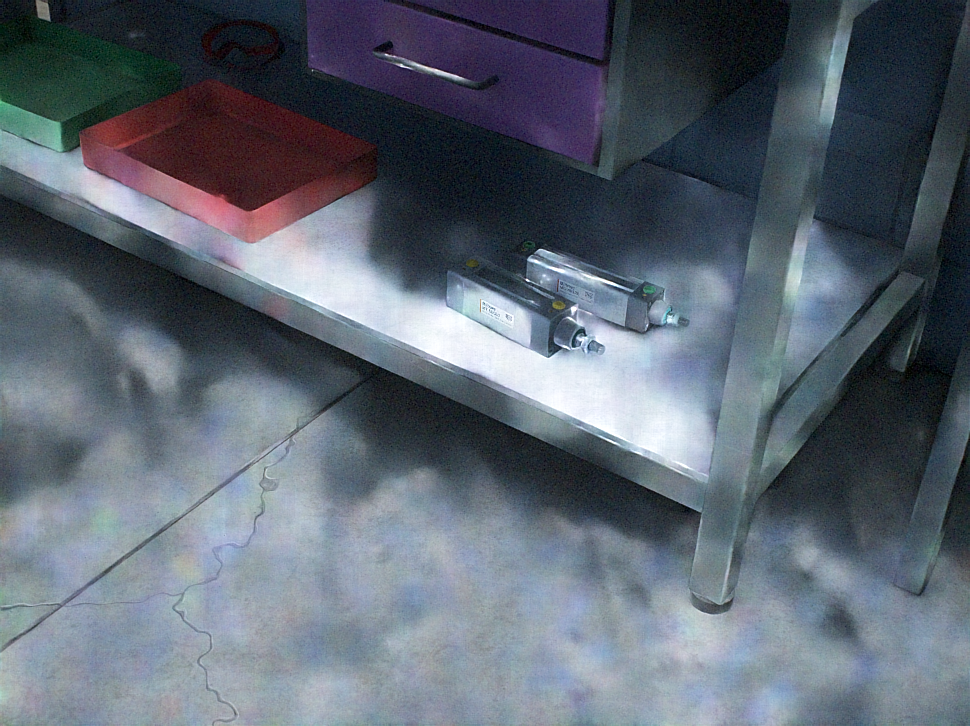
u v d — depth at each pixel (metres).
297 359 2.276
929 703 1.736
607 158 1.660
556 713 1.698
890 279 2.224
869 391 2.273
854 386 2.282
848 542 1.973
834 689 1.748
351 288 2.064
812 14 1.382
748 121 2.319
